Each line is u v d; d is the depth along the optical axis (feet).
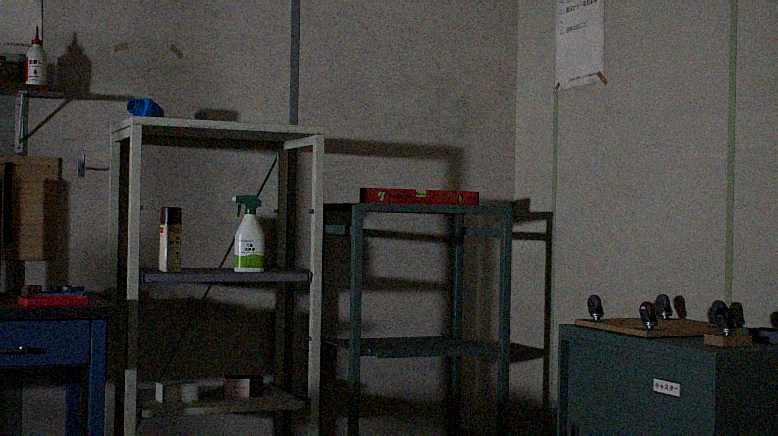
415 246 12.800
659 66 10.759
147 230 11.502
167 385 10.584
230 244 11.859
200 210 11.736
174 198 11.618
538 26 12.905
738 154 9.689
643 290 10.927
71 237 11.181
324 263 12.329
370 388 12.574
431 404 12.900
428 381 12.882
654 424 8.696
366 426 12.556
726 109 9.846
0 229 10.445
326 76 12.325
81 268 11.225
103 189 11.311
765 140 9.381
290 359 12.162
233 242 11.889
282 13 12.104
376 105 12.582
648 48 10.928
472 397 13.128
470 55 13.086
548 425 12.515
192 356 11.710
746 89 9.611
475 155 13.123
